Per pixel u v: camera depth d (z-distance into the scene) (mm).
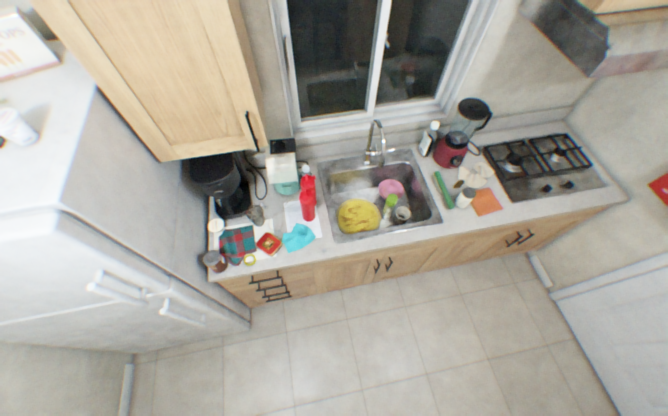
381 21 1135
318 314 2101
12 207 595
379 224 1653
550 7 1013
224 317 1519
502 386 1878
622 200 1529
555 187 1563
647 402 1631
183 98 856
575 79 1564
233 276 1329
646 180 1449
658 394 1569
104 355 1705
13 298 802
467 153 1691
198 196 1434
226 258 1327
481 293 2180
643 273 1537
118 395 1760
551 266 2121
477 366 1936
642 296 1560
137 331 1392
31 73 815
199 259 1307
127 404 1805
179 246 1130
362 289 2193
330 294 2174
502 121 1720
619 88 1496
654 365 1569
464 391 1864
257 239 1411
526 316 2097
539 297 2165
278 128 1441
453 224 1455
